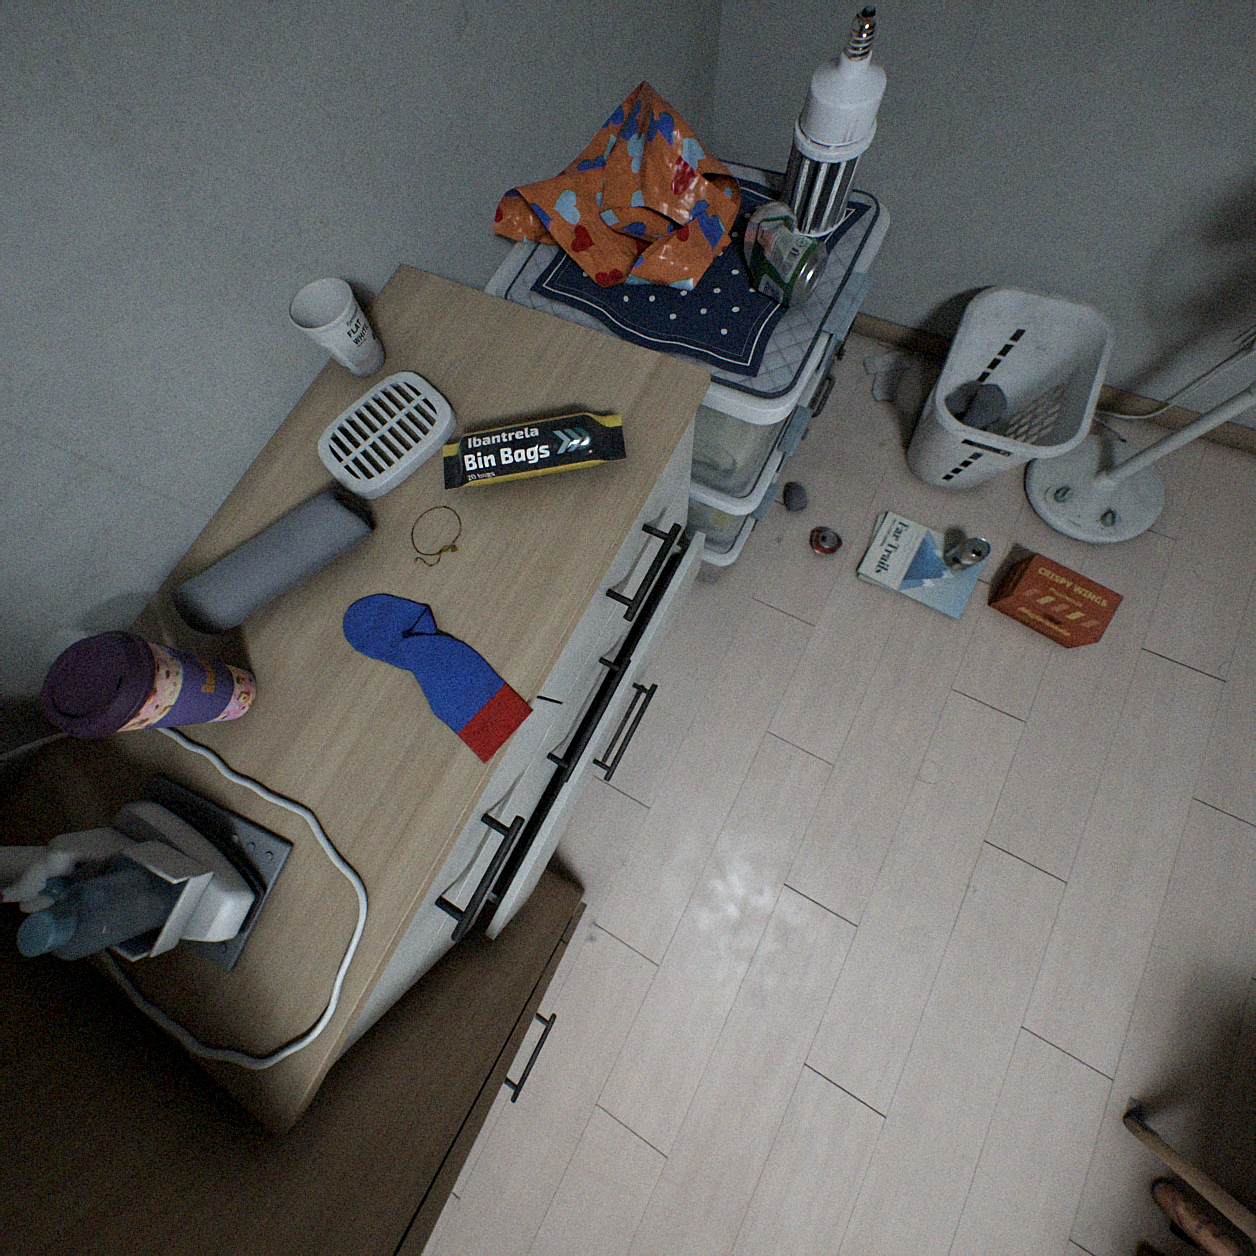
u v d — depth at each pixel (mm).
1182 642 1105
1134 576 1153
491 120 603
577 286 602
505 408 495
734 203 580
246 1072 365
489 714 412
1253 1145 879
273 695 443
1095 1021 950
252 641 459
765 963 1039
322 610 459
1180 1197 845
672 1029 1028
